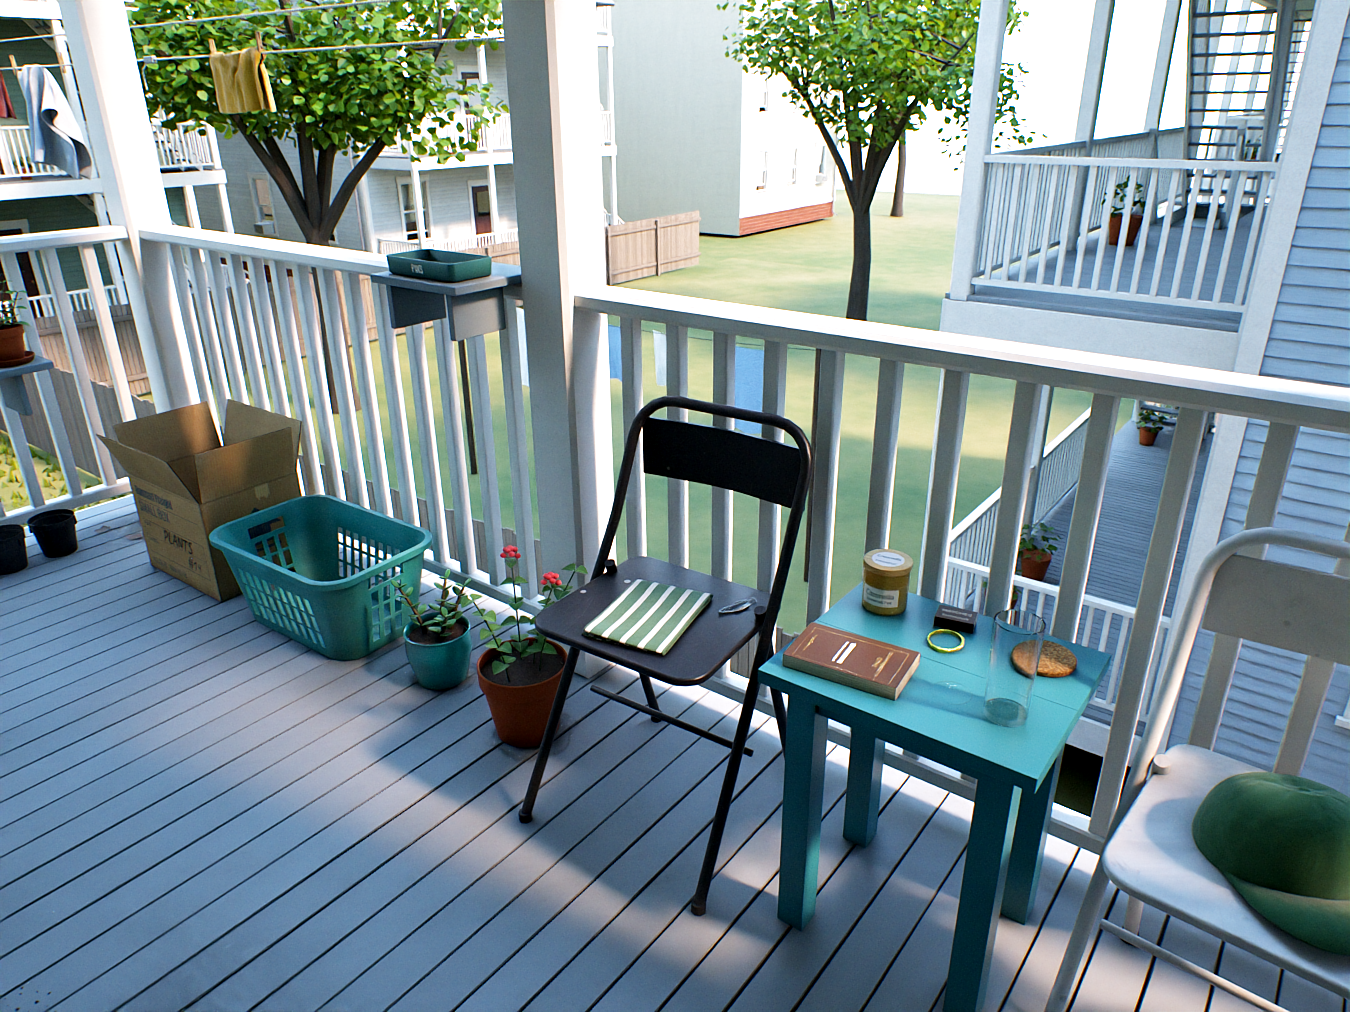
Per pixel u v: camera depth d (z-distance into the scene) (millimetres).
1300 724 1385
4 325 2751
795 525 1650
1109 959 1547
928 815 1860
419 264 1966
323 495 2725
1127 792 1295
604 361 2085
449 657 2220
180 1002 1488
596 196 1941
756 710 2183
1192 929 1601
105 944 1592
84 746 2083
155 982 1525
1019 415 1492
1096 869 1302
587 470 2127
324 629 2335
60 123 3631
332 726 2141
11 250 2786
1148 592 1458
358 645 2375
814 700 1369
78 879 1726
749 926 1615
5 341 2681
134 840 1816
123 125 2922
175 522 2680
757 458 1738
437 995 1496
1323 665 1340
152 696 2256
